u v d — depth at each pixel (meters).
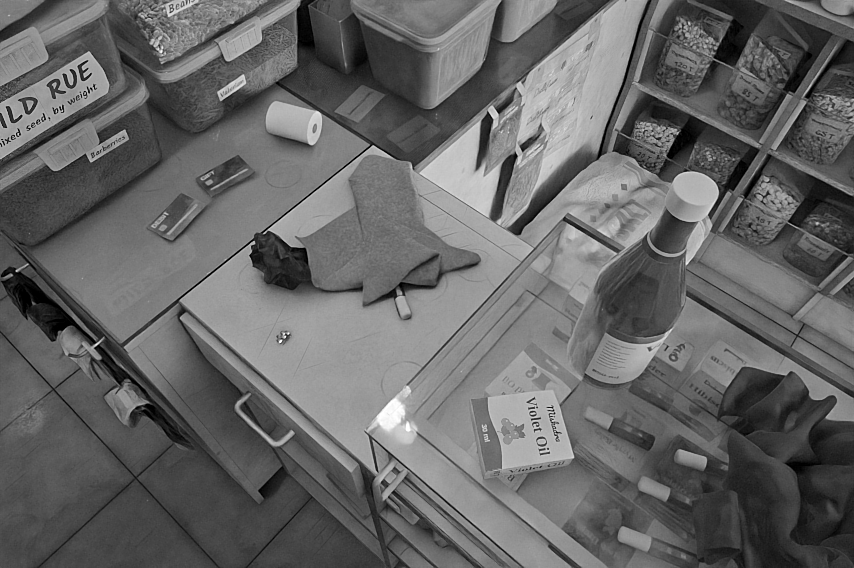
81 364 1.093
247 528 1.642
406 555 1.282
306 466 1.378
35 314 1.124
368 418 0.845
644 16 1.640
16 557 1.599
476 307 0.941
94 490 1.691
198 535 1.632
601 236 0.814
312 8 1.148
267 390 0.887
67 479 1.706
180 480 1.707
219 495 1.687
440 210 1.041
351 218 1.025
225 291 0.951
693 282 2.072
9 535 1.627
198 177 1.074
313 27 1.185
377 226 0.989
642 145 1.897
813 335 1.969
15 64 0.793
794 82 1.791
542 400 0.663
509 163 1.437
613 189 1.730
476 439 0.655
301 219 1.028
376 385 0.871
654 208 1.712
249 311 0.933
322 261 0.978
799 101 1.496
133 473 1.716
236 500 1.680
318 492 1.642
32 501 1.673
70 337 1.090
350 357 0.894
